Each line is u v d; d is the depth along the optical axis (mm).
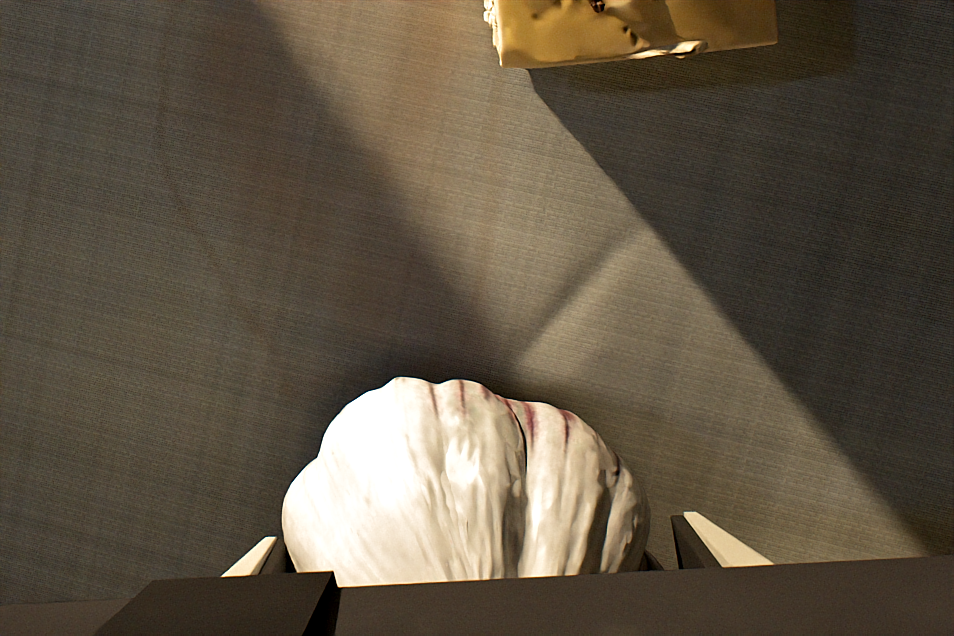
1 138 215
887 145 192
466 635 72
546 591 79
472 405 181
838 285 196
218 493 217
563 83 199
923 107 191
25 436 222
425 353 208
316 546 180
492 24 197
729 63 194
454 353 207
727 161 196
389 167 205
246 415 215
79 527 222
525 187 202
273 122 207
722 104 195
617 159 199
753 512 203
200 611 77
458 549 168
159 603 80
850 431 199
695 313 200
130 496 220
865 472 199
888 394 197
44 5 211
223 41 207
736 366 200
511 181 202
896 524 200
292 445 214
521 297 204
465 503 171
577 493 173
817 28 192
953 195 192
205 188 210
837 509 201
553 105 200
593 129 199
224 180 210
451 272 206
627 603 75
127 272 215
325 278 209
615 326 203
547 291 204
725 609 72
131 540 221
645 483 205
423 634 73
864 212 194
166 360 216
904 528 200
